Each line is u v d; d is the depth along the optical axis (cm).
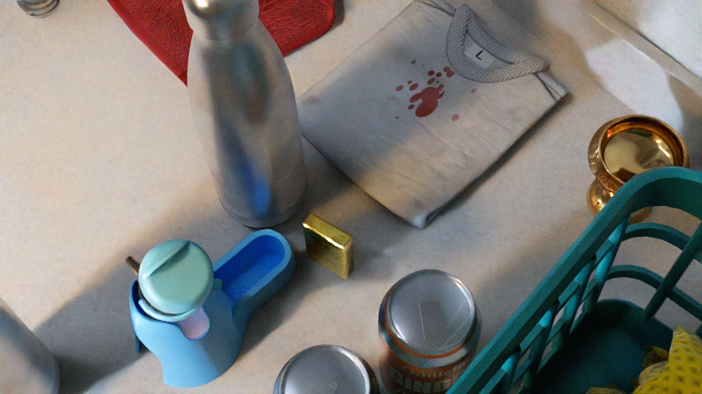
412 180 75.7
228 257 71.8
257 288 70.5
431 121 79.1
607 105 80.4
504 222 75.4
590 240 51.4
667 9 71.4
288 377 57.7
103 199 77.8
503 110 79.2
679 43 72.7
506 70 81.3
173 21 85.9
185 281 54.6
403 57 82.0
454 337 58.5
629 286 72.4
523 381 64.1
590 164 69.9
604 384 68.4
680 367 51.4
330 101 79.5
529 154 78.4
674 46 73.3
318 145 77.9
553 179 77.2
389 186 75.6
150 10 86.5
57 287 74.2
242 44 57.4
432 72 80.2
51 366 67.2
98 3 87.9
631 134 72.2
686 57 73.1
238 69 58.4
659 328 66.5
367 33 85.0
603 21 75.9
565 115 80.1
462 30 83.6
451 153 77.1
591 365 69.1
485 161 76.5
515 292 72.5
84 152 80.1
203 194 77.7
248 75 59.0
